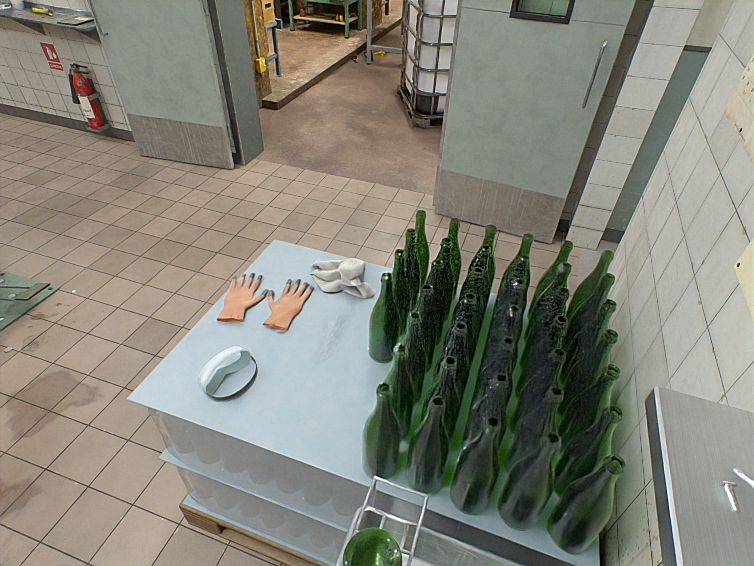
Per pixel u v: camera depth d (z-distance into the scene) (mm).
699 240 973
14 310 2503
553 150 2750
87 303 2578
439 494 1066
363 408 1231
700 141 1120
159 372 1302
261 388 1270
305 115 4705
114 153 3936
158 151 3827
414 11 4335
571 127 2635
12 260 2838
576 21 2344
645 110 2506
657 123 2658
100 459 1905
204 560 1638
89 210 3274
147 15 3145
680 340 938
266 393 1258
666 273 1109
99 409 2078
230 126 3659
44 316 2494
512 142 2827
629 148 2644
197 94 3420
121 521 1729
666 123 2643
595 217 2954
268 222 3234
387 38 7048
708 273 893
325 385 1283
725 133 990
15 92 4230
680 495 406
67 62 3823
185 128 3626
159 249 2964
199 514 1614
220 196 3475
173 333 2429
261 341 1398
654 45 2326
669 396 484
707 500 404
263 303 1523
